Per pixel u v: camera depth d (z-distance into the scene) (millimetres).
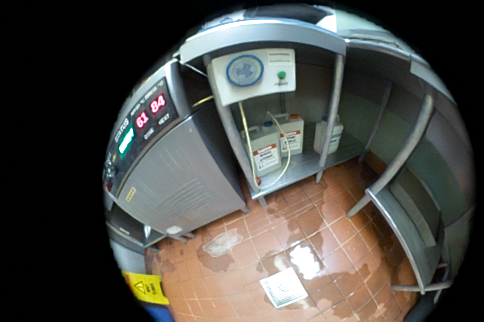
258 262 548
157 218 278
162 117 105
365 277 446
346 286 437
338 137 672
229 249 584
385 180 336
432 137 252
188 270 449
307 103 920
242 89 191
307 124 1069
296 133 624
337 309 354
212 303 345
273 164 640
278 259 561
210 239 610
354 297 382
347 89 710
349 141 884
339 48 117
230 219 699
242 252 579
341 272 492
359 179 866
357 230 629
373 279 425
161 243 510
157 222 288
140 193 157
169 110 109
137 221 316
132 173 99
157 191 222
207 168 313
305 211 728
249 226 675
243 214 722
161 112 94
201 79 227
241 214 721
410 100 272
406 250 262
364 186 823
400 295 269
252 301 405
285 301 413
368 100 608
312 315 349
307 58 367
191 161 259
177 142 189
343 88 739
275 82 210
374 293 363
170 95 84
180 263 464
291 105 878
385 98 406
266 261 553
